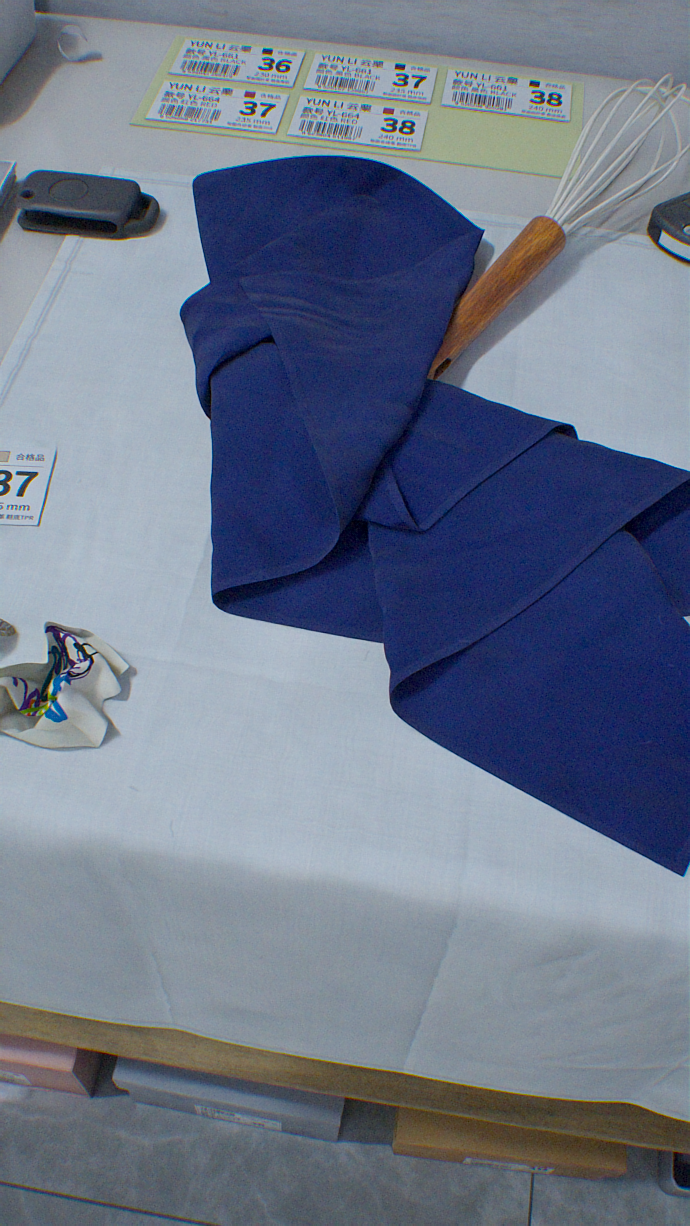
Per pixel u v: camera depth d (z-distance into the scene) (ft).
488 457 1.604
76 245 1.929
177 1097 3.119
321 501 1.558
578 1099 1.907
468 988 1.501
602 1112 2.682
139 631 1.469
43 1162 3.278
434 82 2.278
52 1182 3.247
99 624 1.474
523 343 1.822
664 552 1.575
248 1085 3.092
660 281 1.931
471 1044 1.715
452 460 1.596
